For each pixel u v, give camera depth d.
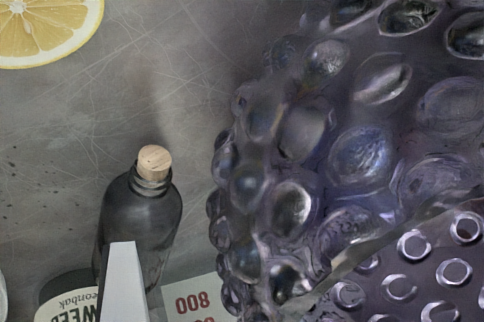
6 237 0.400
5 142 0.340
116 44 0.310
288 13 0.321
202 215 0.432
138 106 0.344
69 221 0.403
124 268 0.172
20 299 0.456
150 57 0.321
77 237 0.417
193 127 0.366
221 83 0.346
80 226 0.409
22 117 0.330
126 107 0.342
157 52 0.320
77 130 0.346
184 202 0.417
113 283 0.168
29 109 0.327
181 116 0.357
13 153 0.347
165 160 0.343
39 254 0.421
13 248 0.410
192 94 0.347
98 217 0.407
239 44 0.329
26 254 0.418
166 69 0.329
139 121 0.352
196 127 0.367
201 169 0.396
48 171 0.364
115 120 0.347
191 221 0.434
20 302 0.459
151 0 0.296
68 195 0.384
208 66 0.335
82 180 0.377
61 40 0.290
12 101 0.320
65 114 0.335
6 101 0.319
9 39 0.283
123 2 0.293
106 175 0.379
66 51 0.295
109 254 0.176
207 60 0.331
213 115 0.363
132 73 0.326
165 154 0.346
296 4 0.318
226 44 0.327
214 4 0.306
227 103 0.358
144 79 0.331
